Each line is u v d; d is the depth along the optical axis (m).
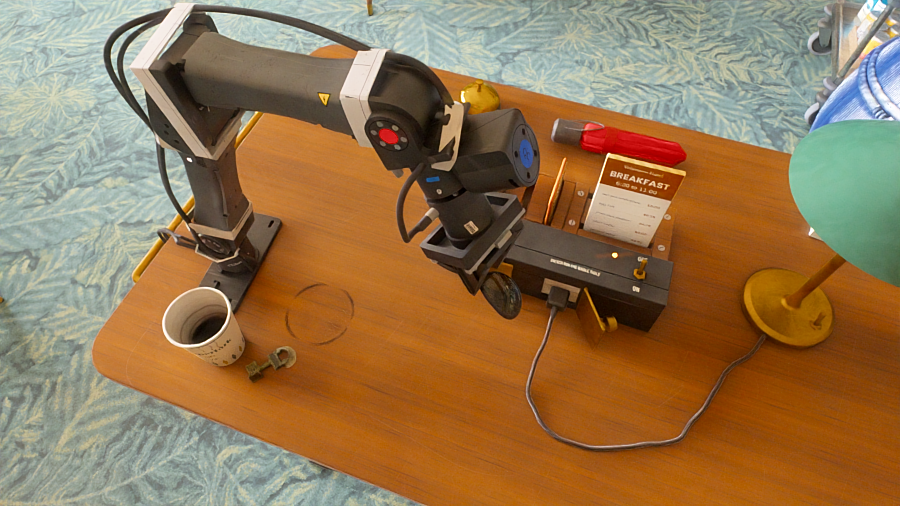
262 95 0.522
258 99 0.528
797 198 0.645
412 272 0.926
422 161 0.512
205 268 0.932
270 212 0.993
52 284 1.943
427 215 0.573
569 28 2.678
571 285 0.832
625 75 2.500
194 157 0.643
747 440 0.779
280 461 1.626
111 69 0.577
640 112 2.376
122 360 0.846
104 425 1.683
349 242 0.958
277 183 1.028
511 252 0.837
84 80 2.499
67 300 1.910
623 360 0.842
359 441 0.781
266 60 0.523
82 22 2.720
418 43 2.624
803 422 0.792
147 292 0.908
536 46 2.609
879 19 1.911
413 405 0.807
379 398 0.813
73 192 2.160
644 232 0.873
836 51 2.195
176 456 1.634
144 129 2.336
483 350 0.852
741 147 1.070
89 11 2.767
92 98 2.437
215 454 1.637
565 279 0.825
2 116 2.381
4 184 2.182
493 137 0.500
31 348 1.817
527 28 2.680
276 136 1.091
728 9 2.751
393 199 1.007
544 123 1.106
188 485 1.592
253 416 0.800
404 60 0.495
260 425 0.793
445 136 0.501
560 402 0.809
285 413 0.802
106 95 2.447
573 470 0.759
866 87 1.557
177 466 1.619
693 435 0.783
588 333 0.842
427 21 2.712
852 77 1.661
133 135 2.318
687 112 2.374
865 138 0.634
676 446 0.775
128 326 0.876
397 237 0.963
